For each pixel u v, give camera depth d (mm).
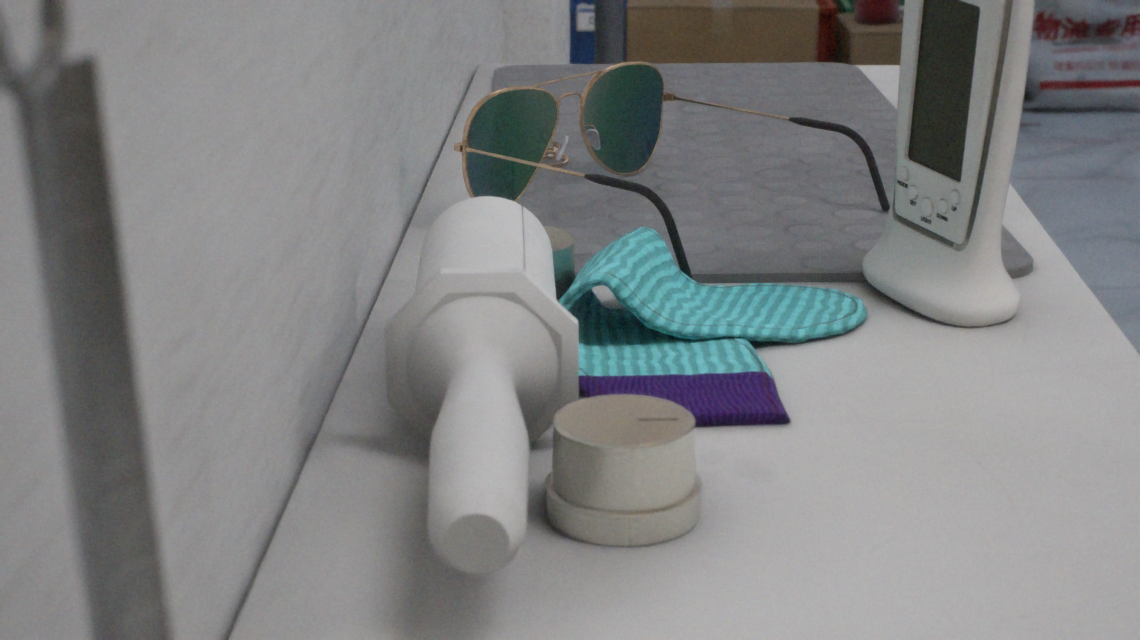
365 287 701
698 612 469
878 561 496
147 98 386
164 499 403
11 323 303
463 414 485
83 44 341
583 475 503
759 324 665
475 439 469
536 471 554
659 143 943
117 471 202
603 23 1773
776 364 642
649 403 528
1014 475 550
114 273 197
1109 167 4186
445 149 948
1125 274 3414
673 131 968
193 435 429
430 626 462
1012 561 496
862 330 676
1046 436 579
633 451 498
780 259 748
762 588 481
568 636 457
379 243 738
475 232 611
